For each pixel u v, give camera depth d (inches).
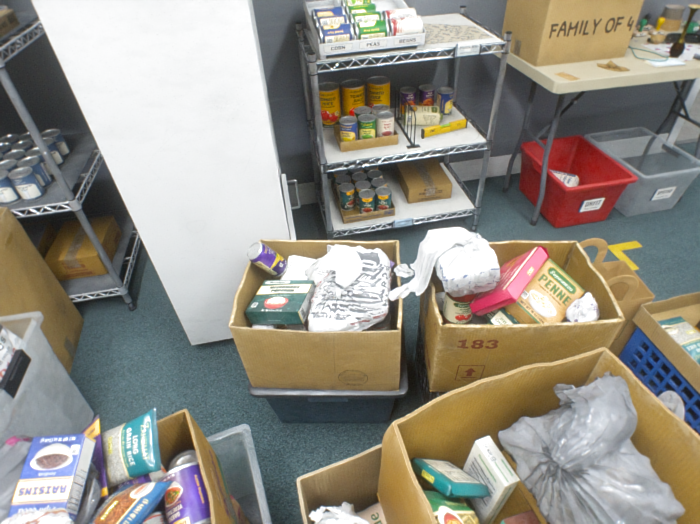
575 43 65.97
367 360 44.22
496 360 43.33
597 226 85.50
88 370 64.40
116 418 58.34
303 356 44.21
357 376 46.35
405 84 82.66
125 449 32.76
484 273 39.22
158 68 39.58
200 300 59.27
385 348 42.84
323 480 32.31
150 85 40.38
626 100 95.04
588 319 41.35
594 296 45.23
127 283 72.06
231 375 62.87
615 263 58.67
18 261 55.56
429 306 44.77
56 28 35.93
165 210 49.24
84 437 30.56
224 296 59.70
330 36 56.76
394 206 80.07
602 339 41.47
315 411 53.90
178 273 55.48
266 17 70.49
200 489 32.19
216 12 37.63
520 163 99.91
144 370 64.06
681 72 64.76
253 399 59.80
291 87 78.69
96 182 82.73
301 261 51.31
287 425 56.74
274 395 48.68
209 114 43.26
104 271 71.68
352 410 53.45
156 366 64.52
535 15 64.74
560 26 63.70
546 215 87.17
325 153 71.54
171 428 37.78
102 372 64.05
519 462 28.43
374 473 35.16
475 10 76.36
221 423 57.29
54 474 28.93
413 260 80.07
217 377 62.70
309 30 69.69
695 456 27.29
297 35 69.05
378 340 42.01
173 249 52.92
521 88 88.08
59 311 63.97
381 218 80.42
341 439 55.04
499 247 49.15
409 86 83.07
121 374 63.67
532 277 42.93
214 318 62.07
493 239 83.72
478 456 30.88
